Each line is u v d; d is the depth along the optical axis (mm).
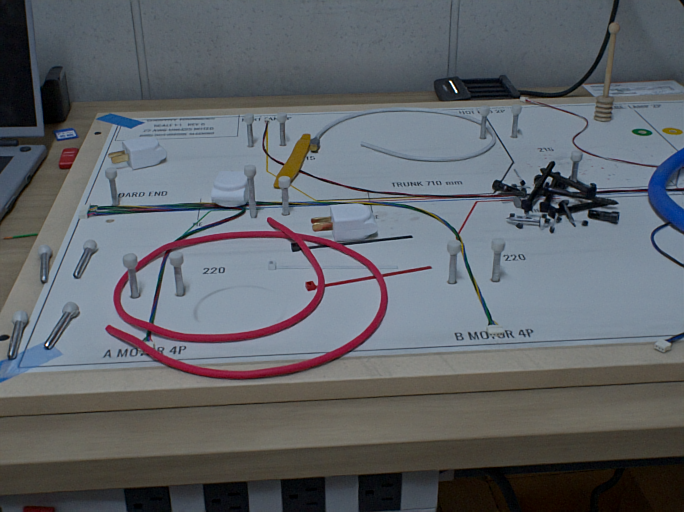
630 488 1191
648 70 1204
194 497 595
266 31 1141
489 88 1153
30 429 583
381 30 1151
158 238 778
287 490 598
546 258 741
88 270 730
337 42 1155
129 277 683
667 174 850
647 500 1144
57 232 790
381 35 1155
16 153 960
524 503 1206
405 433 576
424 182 877
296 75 1172
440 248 758
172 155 943
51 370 609
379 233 783
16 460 557
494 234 780
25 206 878
